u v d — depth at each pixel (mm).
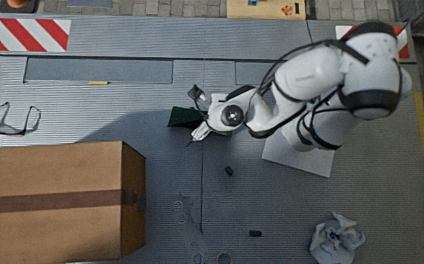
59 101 1323
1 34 1397
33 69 1359
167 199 1231
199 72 1377
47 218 869
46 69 1361
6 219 866
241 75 1380
